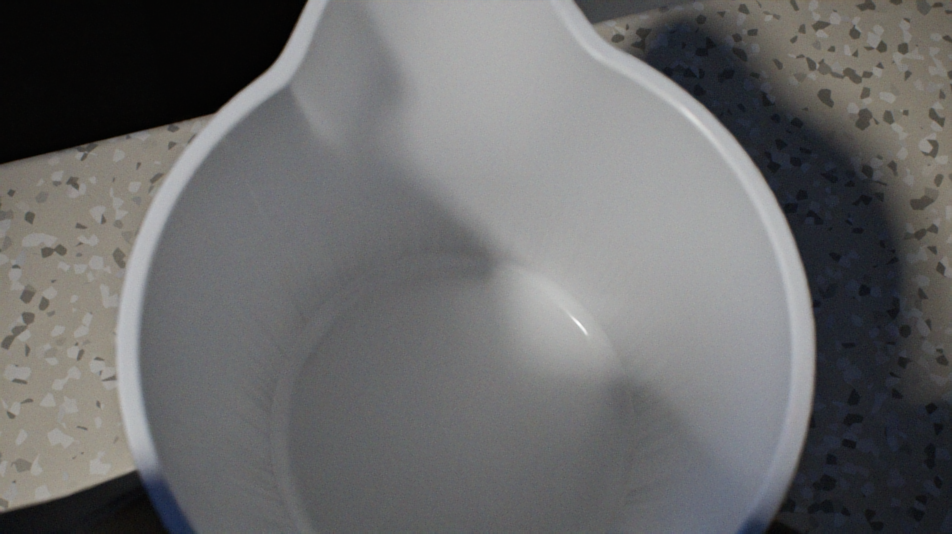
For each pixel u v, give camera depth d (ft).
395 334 0.634
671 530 0.434
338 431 0.617
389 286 0.642
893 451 0.644
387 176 0.503
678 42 0.710
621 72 0.379
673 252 0.462
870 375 0.655
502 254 0.631
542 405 0.626
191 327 0.413
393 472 0.612
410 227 0.584
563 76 0.408
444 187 0.532
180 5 3.411
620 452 0.620
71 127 3.285
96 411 0.630
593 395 0.629
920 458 0.643
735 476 0.382
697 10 0.717
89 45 3.360
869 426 0.647
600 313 0.614
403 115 0.460
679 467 0.485
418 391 0.625
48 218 0.660
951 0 0.728
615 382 0.630
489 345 0.635
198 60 3.363
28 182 0.665
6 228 0.657
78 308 0.645
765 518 0.338
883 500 0.635
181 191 0.359
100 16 3.388
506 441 0.620
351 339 0.632
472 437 0.620
